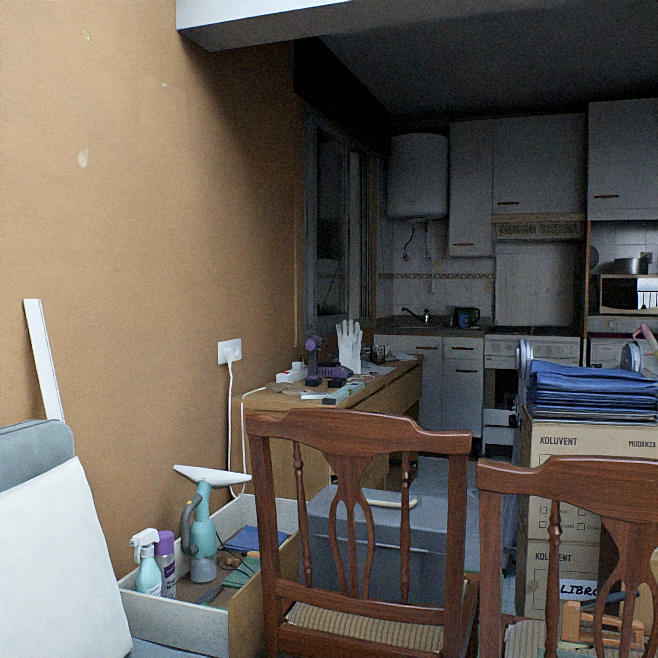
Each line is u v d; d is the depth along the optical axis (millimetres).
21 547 970
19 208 1357
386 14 1804
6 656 888
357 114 3437
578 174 3897
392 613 1201
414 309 4685
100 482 1639
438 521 1332
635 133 3543
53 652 963
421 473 3742
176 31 1910
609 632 1235
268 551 1288
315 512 1387
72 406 1534
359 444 1135
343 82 3191
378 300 4329
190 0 1884
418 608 1188
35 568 979
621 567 843
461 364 4017
